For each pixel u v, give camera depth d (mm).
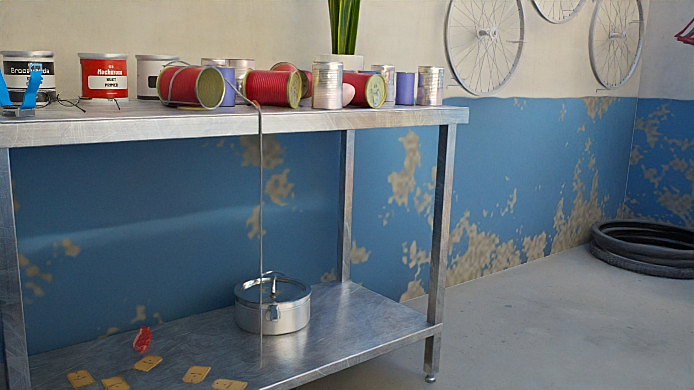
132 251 1692
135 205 1674
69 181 1547
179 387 1401
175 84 1230
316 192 2083
